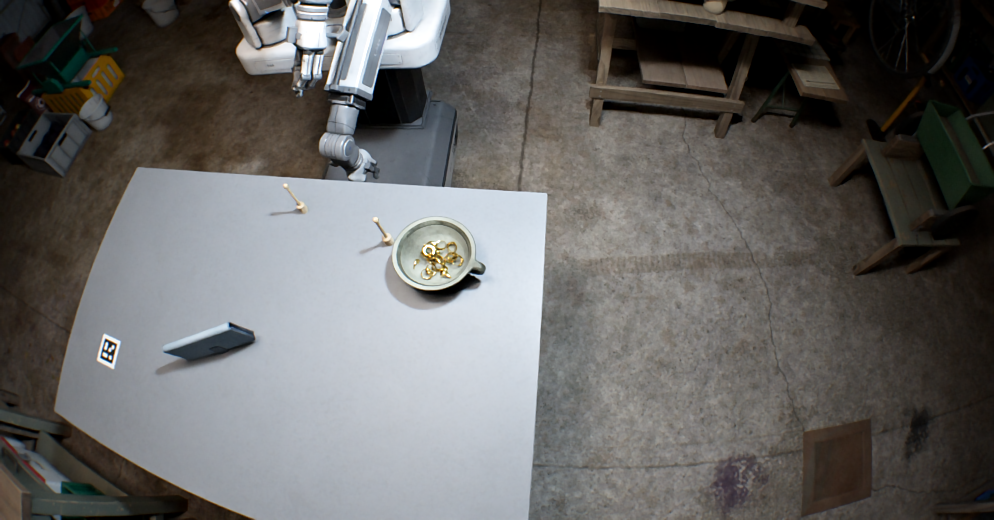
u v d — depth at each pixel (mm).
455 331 777
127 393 626
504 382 724
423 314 794
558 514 1088
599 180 1819
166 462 557
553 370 1377
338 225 899
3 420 620
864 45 2566
